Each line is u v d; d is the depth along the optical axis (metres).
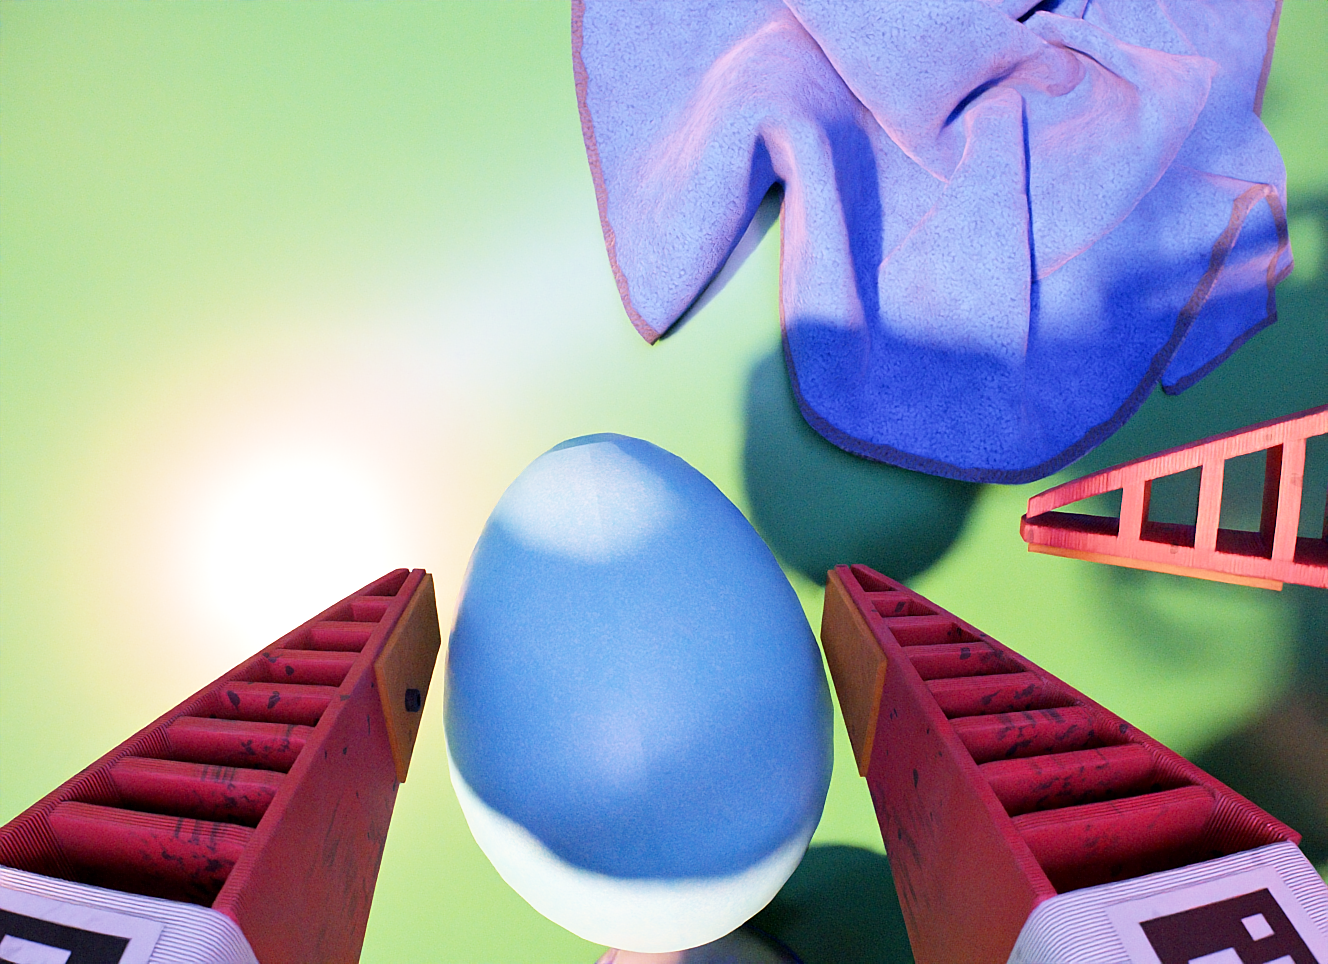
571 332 0.225
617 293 0.225
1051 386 0.217
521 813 0.099
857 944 0.255
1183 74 0.181
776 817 0.101
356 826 0.080
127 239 0.215
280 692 0.082
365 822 0.083
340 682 0.090
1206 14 0.216
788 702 0.105
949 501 0.236
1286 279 0.232
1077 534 0.079
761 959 0.212
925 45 0.178
